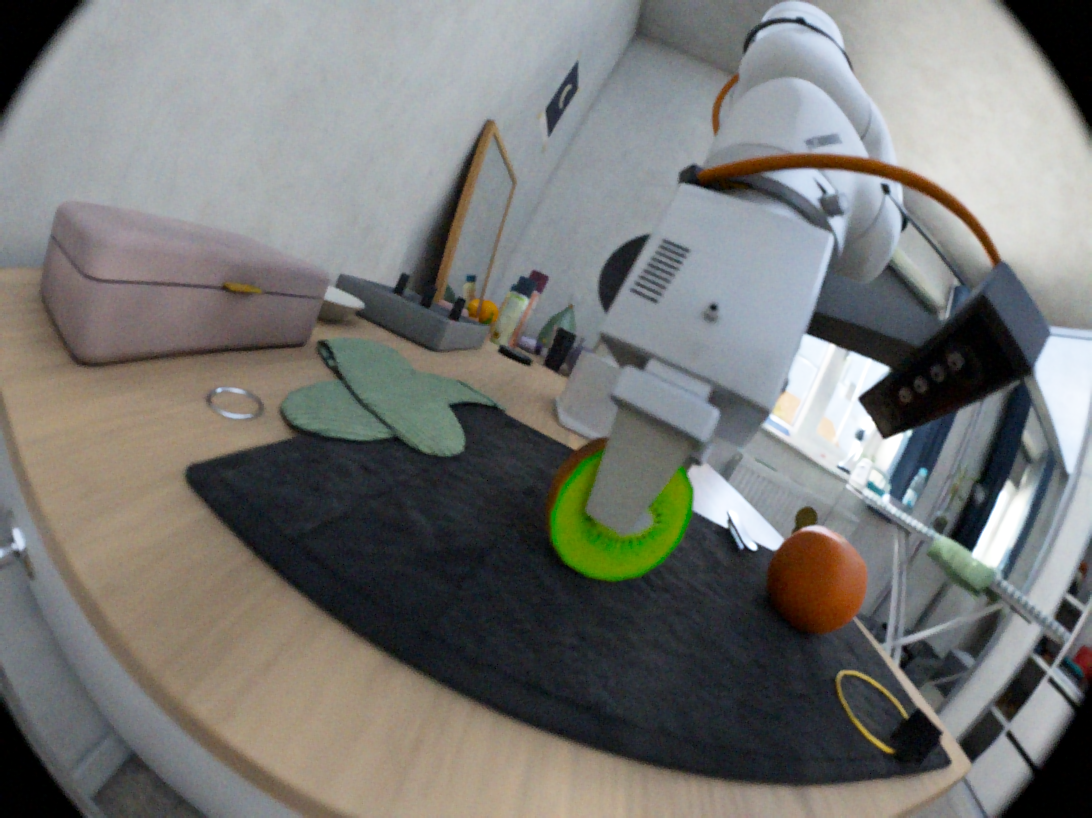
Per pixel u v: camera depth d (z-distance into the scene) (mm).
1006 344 51
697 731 76
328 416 150
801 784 58
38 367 53
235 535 76
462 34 409
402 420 178
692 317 112
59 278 65
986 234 57
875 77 691
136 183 149
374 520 111
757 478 1446
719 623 138
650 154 1340
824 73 123
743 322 105
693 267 115
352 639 71
